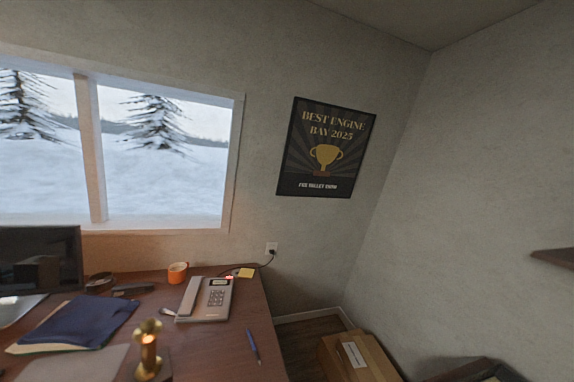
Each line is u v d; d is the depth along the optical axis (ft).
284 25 2.546
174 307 2.471
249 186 3.174
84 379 1.639
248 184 3.157
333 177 3.536
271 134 2.987
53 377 1.628
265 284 4.014
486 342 2.329
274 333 2.273
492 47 2.539
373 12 2.576
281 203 3.460
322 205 3.739
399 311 3.427
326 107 3.045
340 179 3.596
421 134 3.350
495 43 2.514
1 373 1.599
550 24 2.088
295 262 4.046
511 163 2.271
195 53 2.378
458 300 2.630
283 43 2.613
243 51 2.513
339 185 3.637
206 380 1.740
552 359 1.877
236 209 3.248
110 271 2.768
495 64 2.494
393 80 3.268
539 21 2.166
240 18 2.387
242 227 3.398
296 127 3.016
